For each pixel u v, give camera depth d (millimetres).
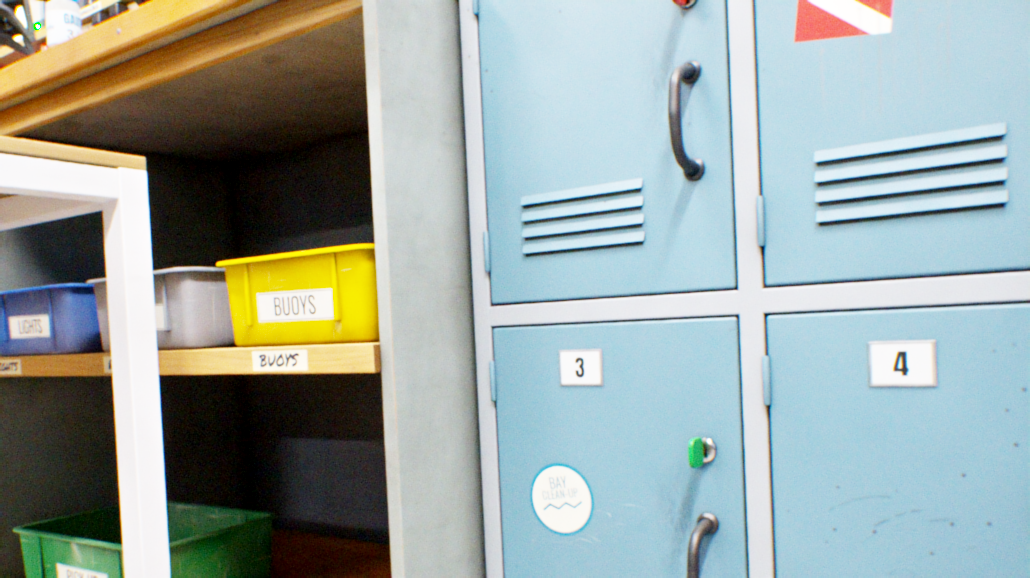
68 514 1599
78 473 1616
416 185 937
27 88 1251
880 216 731
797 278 775
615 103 871
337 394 1743
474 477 1009
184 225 1806
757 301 797
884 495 741
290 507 1847
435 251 961
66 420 1600
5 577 1509
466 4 974
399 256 914
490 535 994
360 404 1707
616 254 880
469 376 1005
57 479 1584
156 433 1067
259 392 1887
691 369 839
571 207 907
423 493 937
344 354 931
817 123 757
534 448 952
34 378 1555
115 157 1029
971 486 702
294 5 968
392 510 915
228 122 1529
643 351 868
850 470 757
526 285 946
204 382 1838
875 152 728
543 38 917
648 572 878
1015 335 678
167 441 1765
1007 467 686
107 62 1171
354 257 954
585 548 920
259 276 1044
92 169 1007
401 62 922
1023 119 668
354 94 1389
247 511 1483
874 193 730
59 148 972
